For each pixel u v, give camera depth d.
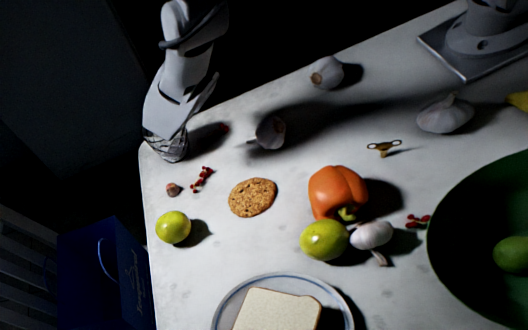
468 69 0.681
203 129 0.939
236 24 1.727
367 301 0.647
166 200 0.923
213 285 0.792
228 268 0.788
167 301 0.831
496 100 0.653
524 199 0.566
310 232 0.675
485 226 0.584
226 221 0.826
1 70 1.598
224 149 0.890
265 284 0.728
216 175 0.877
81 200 2.074
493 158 0.627
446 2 1.149
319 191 0.681
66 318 1.040
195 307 0.795
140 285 1.059
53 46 1.509
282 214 0.770
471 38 0.677
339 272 0.683
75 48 1.514
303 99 0.833
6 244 1.081
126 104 1.721
